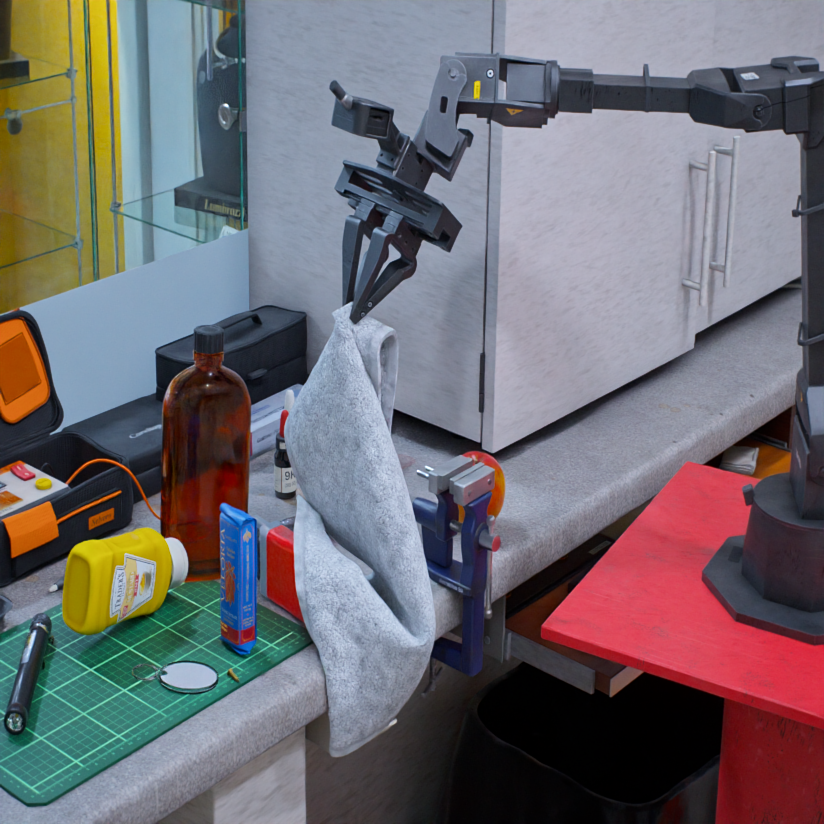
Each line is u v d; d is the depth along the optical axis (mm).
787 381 2357
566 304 2118
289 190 2202
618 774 2869
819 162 1711
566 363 2143
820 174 1714
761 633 1778
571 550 2006
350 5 2068
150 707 1622
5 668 1676
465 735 2630
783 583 1802
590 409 2247
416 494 2025
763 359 2407
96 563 1670
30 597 1802
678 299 2312
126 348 2147
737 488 2069
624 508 2079
